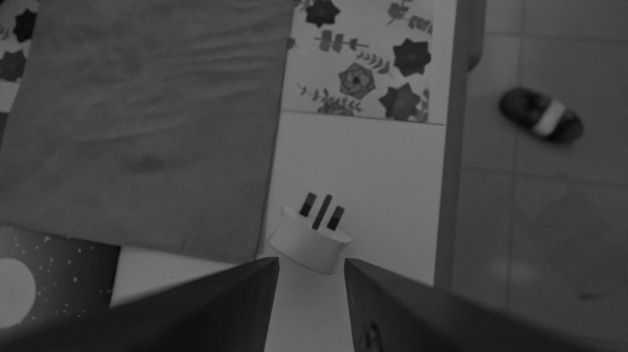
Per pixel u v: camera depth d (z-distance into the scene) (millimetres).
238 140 171
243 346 59
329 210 166
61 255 171
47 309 168
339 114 170
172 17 181
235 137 171
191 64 177
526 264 805
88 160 173
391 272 73
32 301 169
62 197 171
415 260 160
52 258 171
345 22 176
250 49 175
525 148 837
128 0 183
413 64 170
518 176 831
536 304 792
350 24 176
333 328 159
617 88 836
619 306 777
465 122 857
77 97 179
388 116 168
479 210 829
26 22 192
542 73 856
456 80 172
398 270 160
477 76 869
